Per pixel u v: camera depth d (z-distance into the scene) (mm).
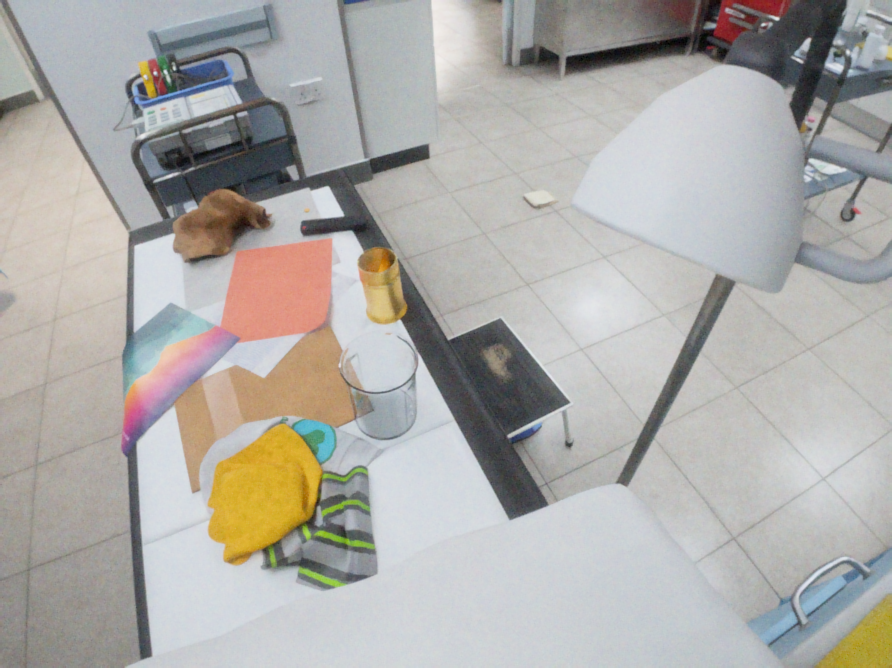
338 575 622
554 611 344
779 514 1376
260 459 720
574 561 395
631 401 1665
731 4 3332
